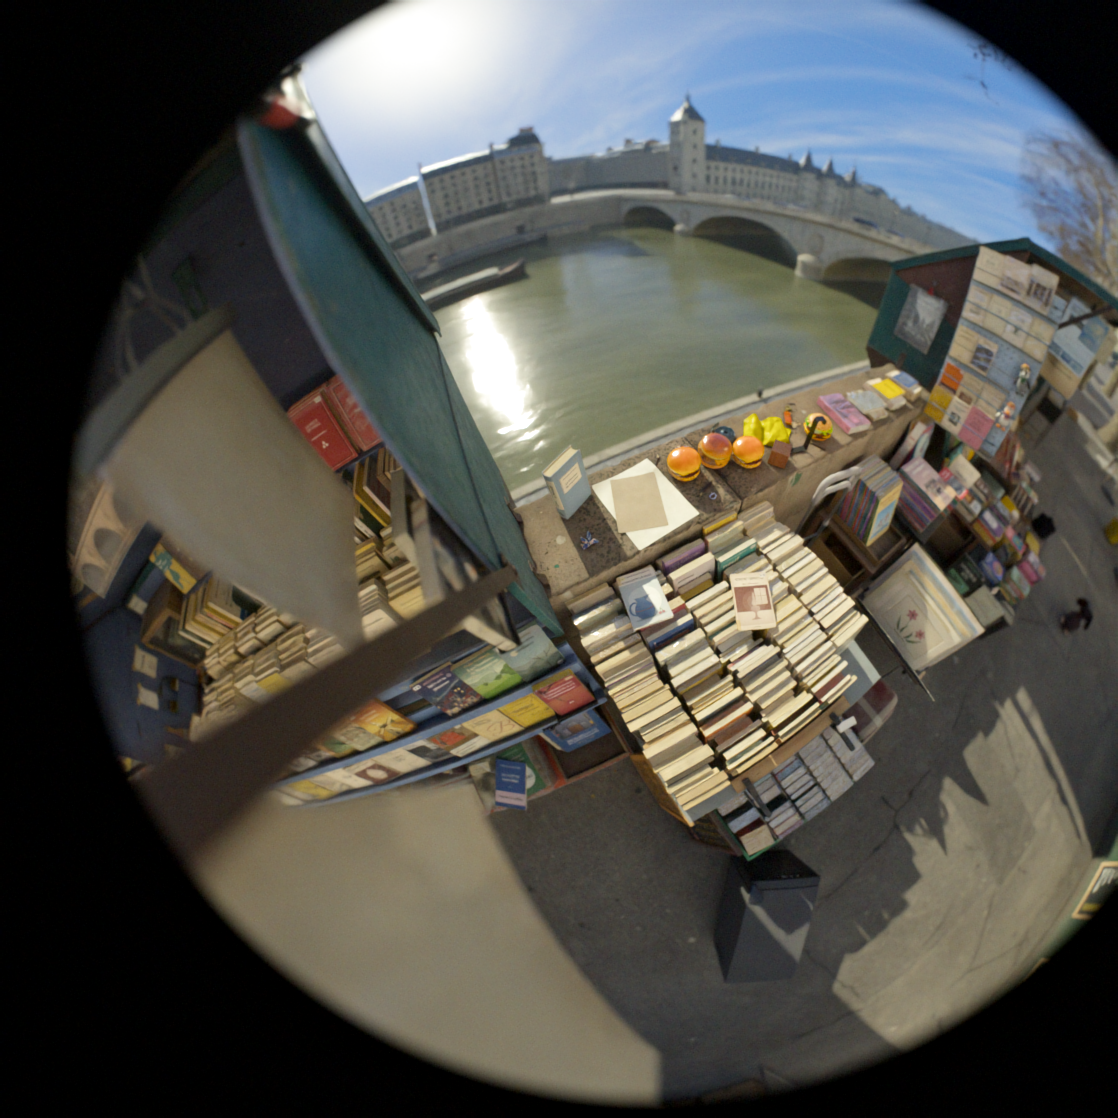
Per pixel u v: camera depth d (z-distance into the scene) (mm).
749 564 991
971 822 885
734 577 956
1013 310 744
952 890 651
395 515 361
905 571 1241
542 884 952
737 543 1030
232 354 123
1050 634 1412
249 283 146
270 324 244
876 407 1280
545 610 702
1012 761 1015
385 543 687
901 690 1427
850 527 1432
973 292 873
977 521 1484
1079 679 1138
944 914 560
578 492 999
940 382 1269
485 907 74
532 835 1104
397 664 120
